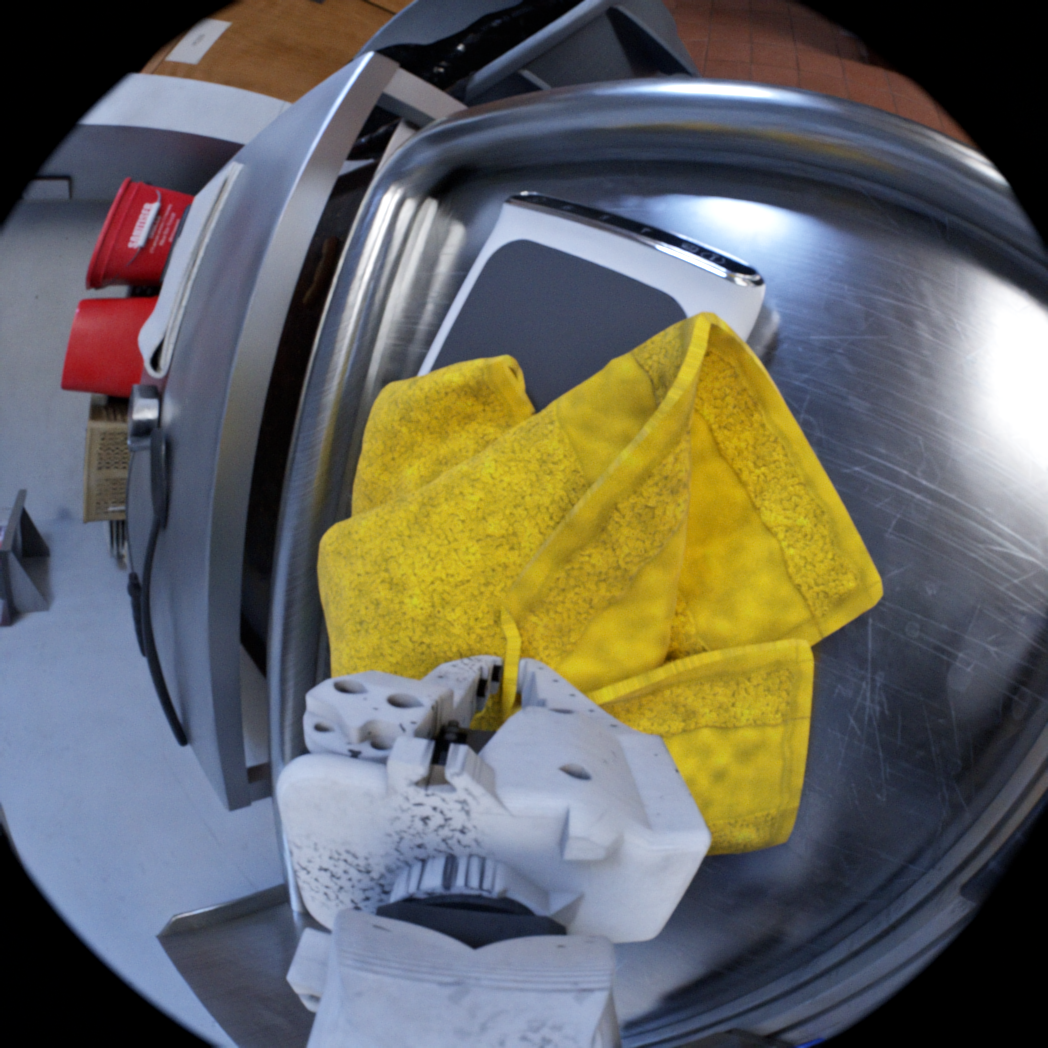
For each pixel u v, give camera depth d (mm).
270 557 571
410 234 242
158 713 636
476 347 197
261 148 284
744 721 133
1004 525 92
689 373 112
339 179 459
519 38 510
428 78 558
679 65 280
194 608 306
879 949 74
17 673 457
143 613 361
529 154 189
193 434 297
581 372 168
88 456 626
